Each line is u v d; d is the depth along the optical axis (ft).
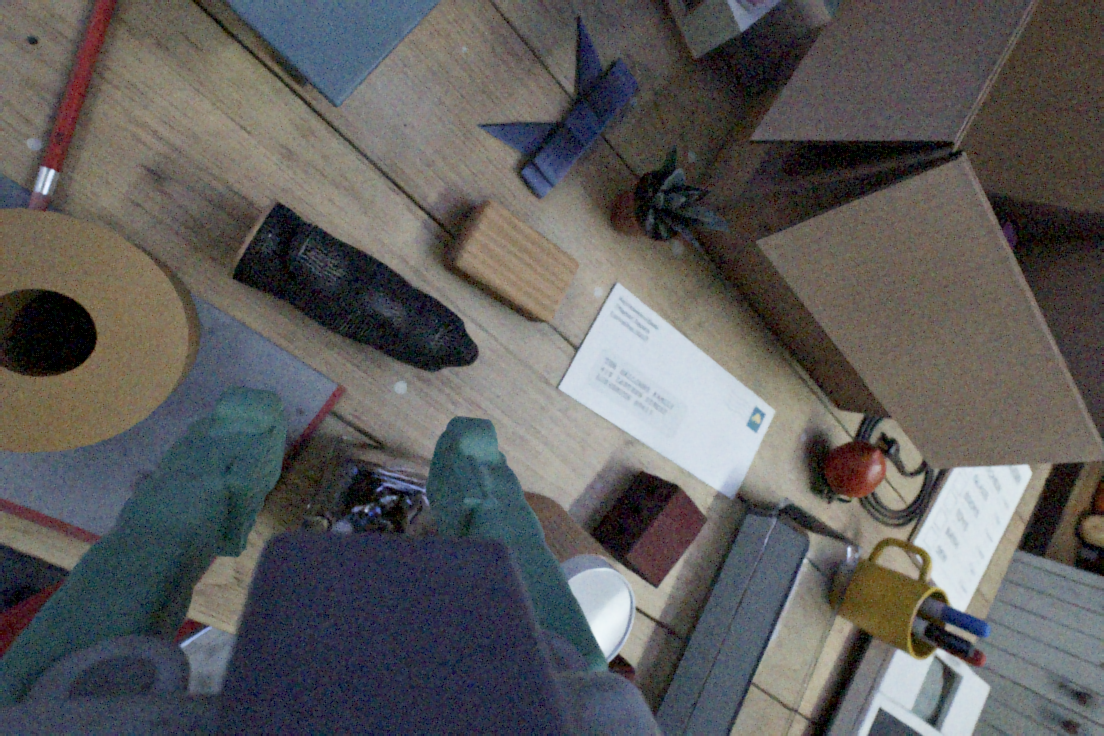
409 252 1.245
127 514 0.357
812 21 1.797
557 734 0.166
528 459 1.446
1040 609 5.311
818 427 2.019
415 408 1.287
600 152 1.460
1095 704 4.684
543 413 1.454
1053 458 1.461
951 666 2.382
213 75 1.038
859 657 2.251
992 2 1.077
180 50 1.010
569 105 1.402
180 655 0.268
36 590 3.106
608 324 1.518
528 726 0.166
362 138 1.174
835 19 1.288
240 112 1.064
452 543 0.236
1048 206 1.753
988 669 5.314
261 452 0.452
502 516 0.473
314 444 1.188
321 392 1.174
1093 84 1.413
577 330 1.479
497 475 0.537
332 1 0.895
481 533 0.463
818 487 2.005
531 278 1.283
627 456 1.604
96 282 0.825
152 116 1.000
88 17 0.945
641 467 1.633
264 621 0.174
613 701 0.267
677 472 1.705
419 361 1.098
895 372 1.406
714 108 1.633
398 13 0.945
